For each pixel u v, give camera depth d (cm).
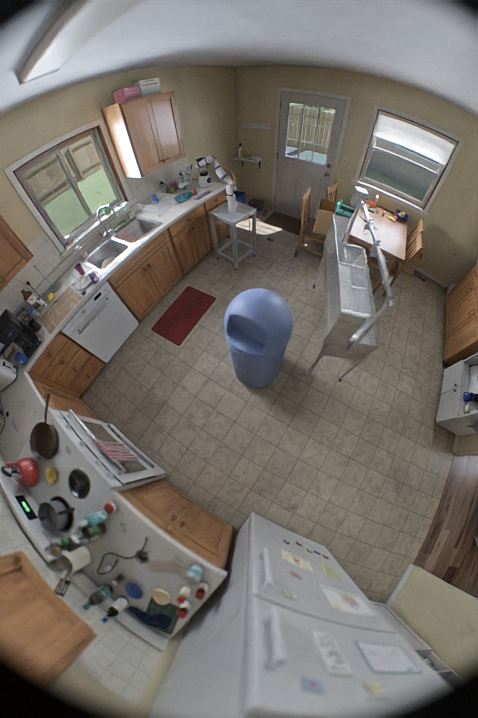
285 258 289.5
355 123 169.5
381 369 212.1
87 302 155.9
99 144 127.6
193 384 209.1
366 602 54.7
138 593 60.0
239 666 18.2
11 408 104.2
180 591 60.9
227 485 165.7
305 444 181.2
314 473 168.6
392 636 27.7
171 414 195.2
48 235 133.6
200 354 224.0
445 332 220.2
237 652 23.7
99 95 88.6
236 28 40.6
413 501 145.8
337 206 244.5
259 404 199.5
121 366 218.2
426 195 195.1
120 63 61.2
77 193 140.9
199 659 27.3
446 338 213.3
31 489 80.5
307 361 218.6
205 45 63.3
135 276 194.4
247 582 60.3
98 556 68.2
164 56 72.6
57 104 68.9
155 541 76.6
